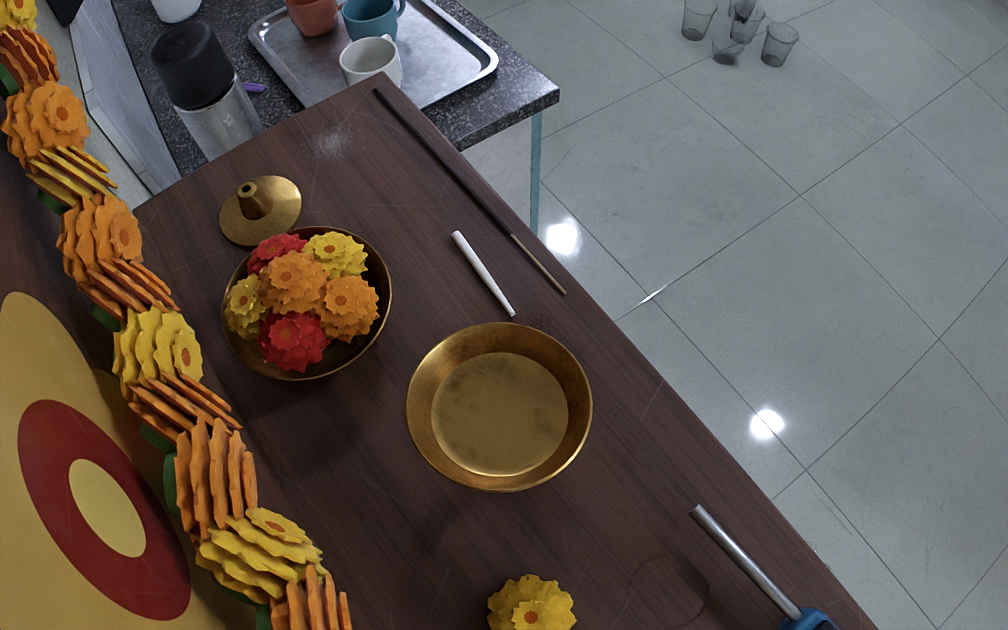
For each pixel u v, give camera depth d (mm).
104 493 144
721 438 1463
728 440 1461
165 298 198
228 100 577
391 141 443
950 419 1470
